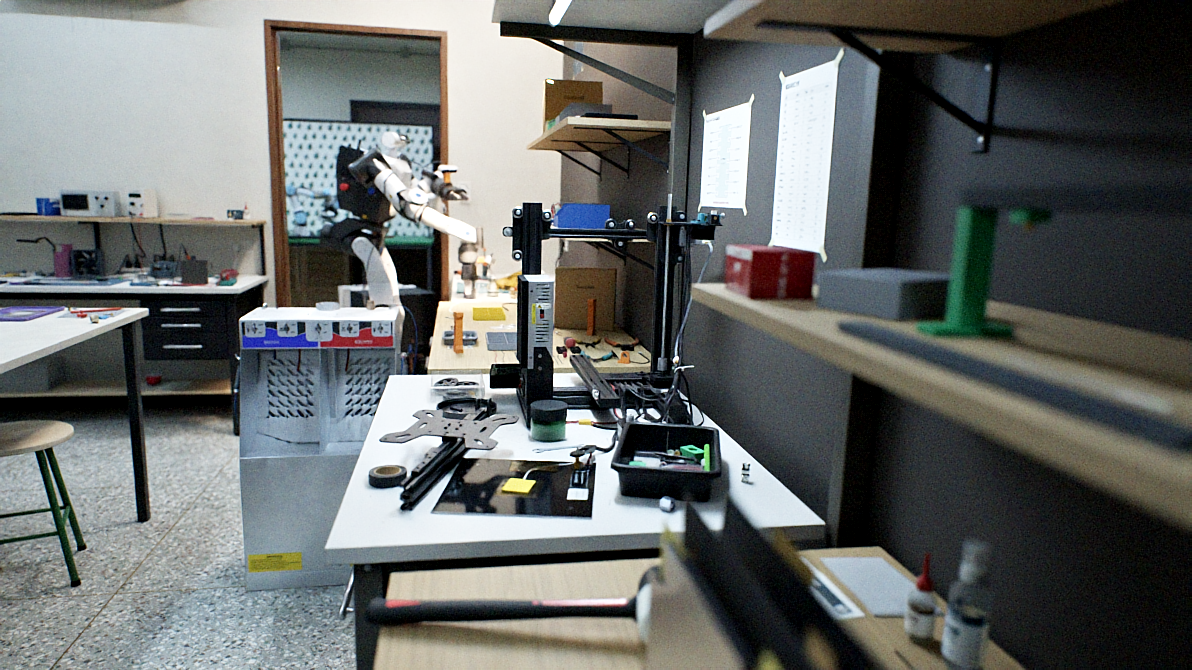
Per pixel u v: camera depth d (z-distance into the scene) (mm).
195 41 3991
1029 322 691
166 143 4053
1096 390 437
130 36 3935
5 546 2590
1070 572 736
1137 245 663
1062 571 746
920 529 976
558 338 2505
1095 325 685
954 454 909
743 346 1583
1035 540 781
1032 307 784
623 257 2707
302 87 7523
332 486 2339
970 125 854
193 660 2000
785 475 1381
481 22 4216
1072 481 734
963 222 594
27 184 3975
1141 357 540
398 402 1694
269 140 4130
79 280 3726
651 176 2337
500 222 4428
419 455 1358
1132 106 667
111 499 2998
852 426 1068
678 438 1391
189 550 2600
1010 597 817
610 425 1570
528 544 1046
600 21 1784
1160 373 488
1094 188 472
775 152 1421
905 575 971
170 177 4086
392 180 3304
